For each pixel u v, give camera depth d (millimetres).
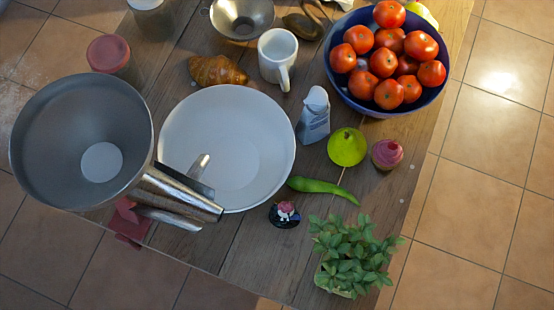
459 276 1746
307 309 977
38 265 1742
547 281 1740
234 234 1026
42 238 1775
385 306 1710
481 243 1786
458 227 1806
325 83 1146
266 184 1036
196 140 1075
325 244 832
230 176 1062
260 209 1045
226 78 1099
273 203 1049
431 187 1857
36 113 770
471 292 1727
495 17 2119
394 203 1052
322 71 1156
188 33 1188
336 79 1115
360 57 1080
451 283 1737
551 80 2018
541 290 1729
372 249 856
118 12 2106
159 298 1711
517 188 1858
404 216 1042
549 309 1706
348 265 853
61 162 790
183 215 834
